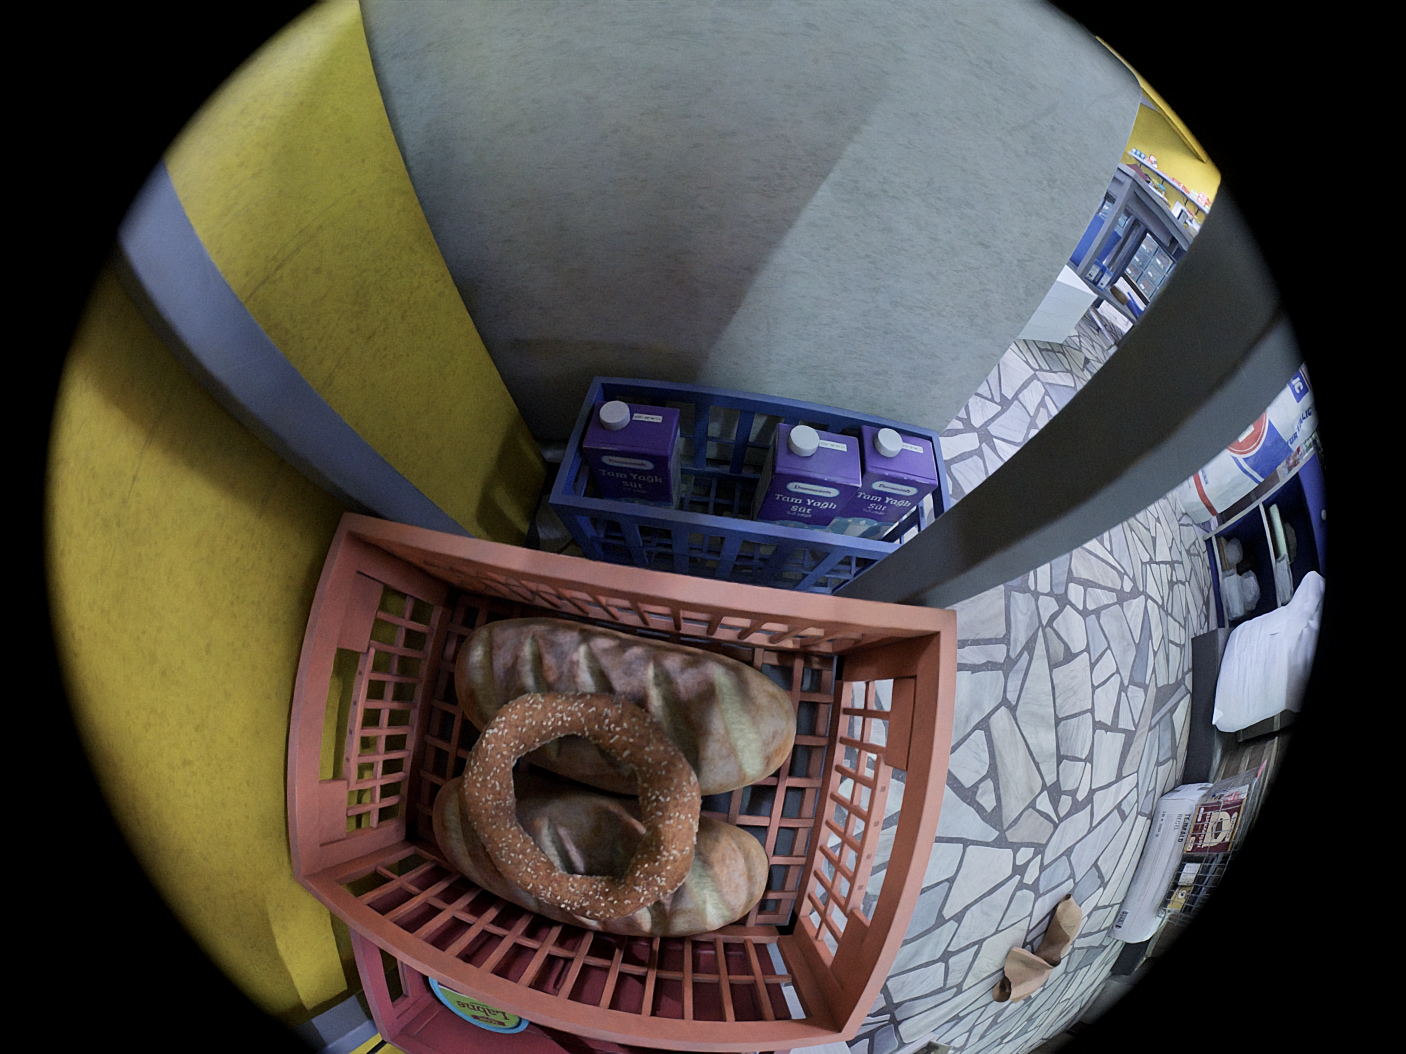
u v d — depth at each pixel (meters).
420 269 0.236
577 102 0.163
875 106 0.135
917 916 0.318
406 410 0.276
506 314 0.382
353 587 0.193
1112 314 1.106
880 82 0.115
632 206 0.256
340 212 0.132
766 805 0.260
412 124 0.149
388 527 0.181
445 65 0.103
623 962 0.160
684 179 0.228
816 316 0.336
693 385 0.420
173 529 0.077
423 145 0.174
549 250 0.302
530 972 0.113
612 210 0.260
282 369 0.112
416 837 0.223
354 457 0.179
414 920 0.130
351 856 0.142
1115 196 0.432
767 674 0.303
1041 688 0.451
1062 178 0.109
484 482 0.430
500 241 0.289
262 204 0.068
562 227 0.278
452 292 0.289
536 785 0.223
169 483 0.071
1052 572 0.531
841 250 0.263
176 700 0.063
